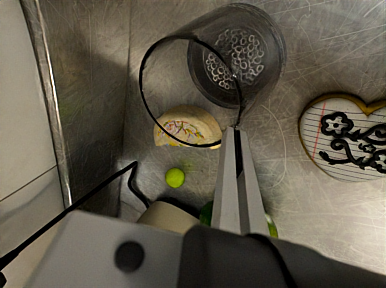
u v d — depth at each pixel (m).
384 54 0.191
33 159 0.268
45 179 0.300
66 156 0.291
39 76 0.226
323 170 0.251
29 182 0.280
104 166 0.377
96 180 0.378
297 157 0.266
